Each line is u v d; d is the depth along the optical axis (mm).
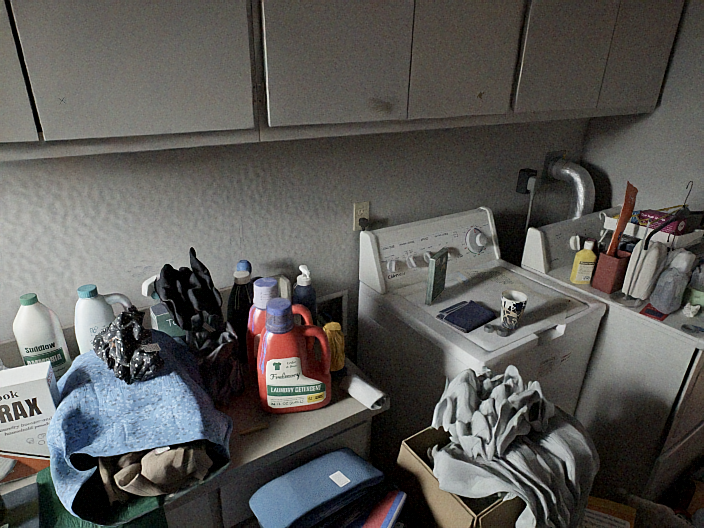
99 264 1313
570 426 1195
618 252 1790
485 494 1066
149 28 900
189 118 1000
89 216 1255
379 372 1856
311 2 1058
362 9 1134
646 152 2209
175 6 911
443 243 1908
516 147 2158
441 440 1344
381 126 1315
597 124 2376
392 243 1773
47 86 844
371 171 1735
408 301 1681
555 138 2302
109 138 947
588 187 2217
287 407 1129
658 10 1838
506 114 1589
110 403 954
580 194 2235
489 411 1171
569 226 2014
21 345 1145
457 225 1956
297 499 985
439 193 1981
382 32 1187
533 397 1136
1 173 1114
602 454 1867
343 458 1128
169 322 1203
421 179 1893
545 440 1159
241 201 1486
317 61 1117
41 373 906
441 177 1953
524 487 1063
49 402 916
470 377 1246
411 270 1812
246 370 1303
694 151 2044
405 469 1218
